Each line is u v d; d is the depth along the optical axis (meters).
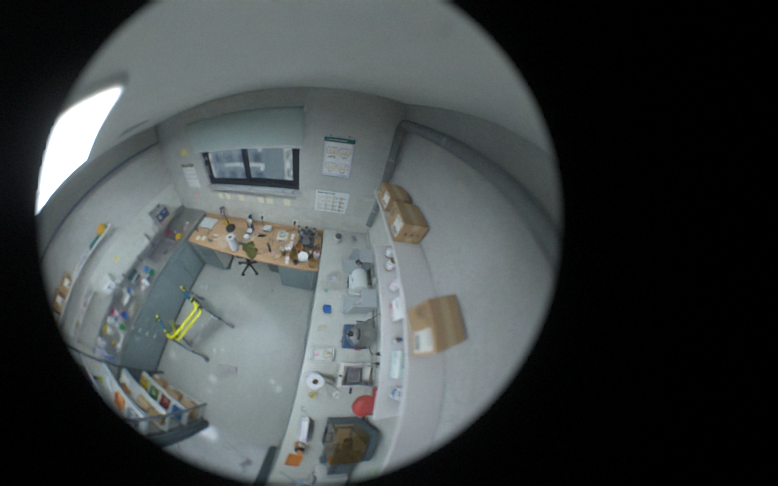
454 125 0.417
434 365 0.269
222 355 1.434
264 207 2.067
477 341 0.163
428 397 0.162
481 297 0.240
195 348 1.411
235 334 1.713
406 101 0.768
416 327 0.396
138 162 1.274
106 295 0.717
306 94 1.045
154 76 0.148
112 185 0.909
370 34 0.120
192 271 2.155
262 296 2.216
